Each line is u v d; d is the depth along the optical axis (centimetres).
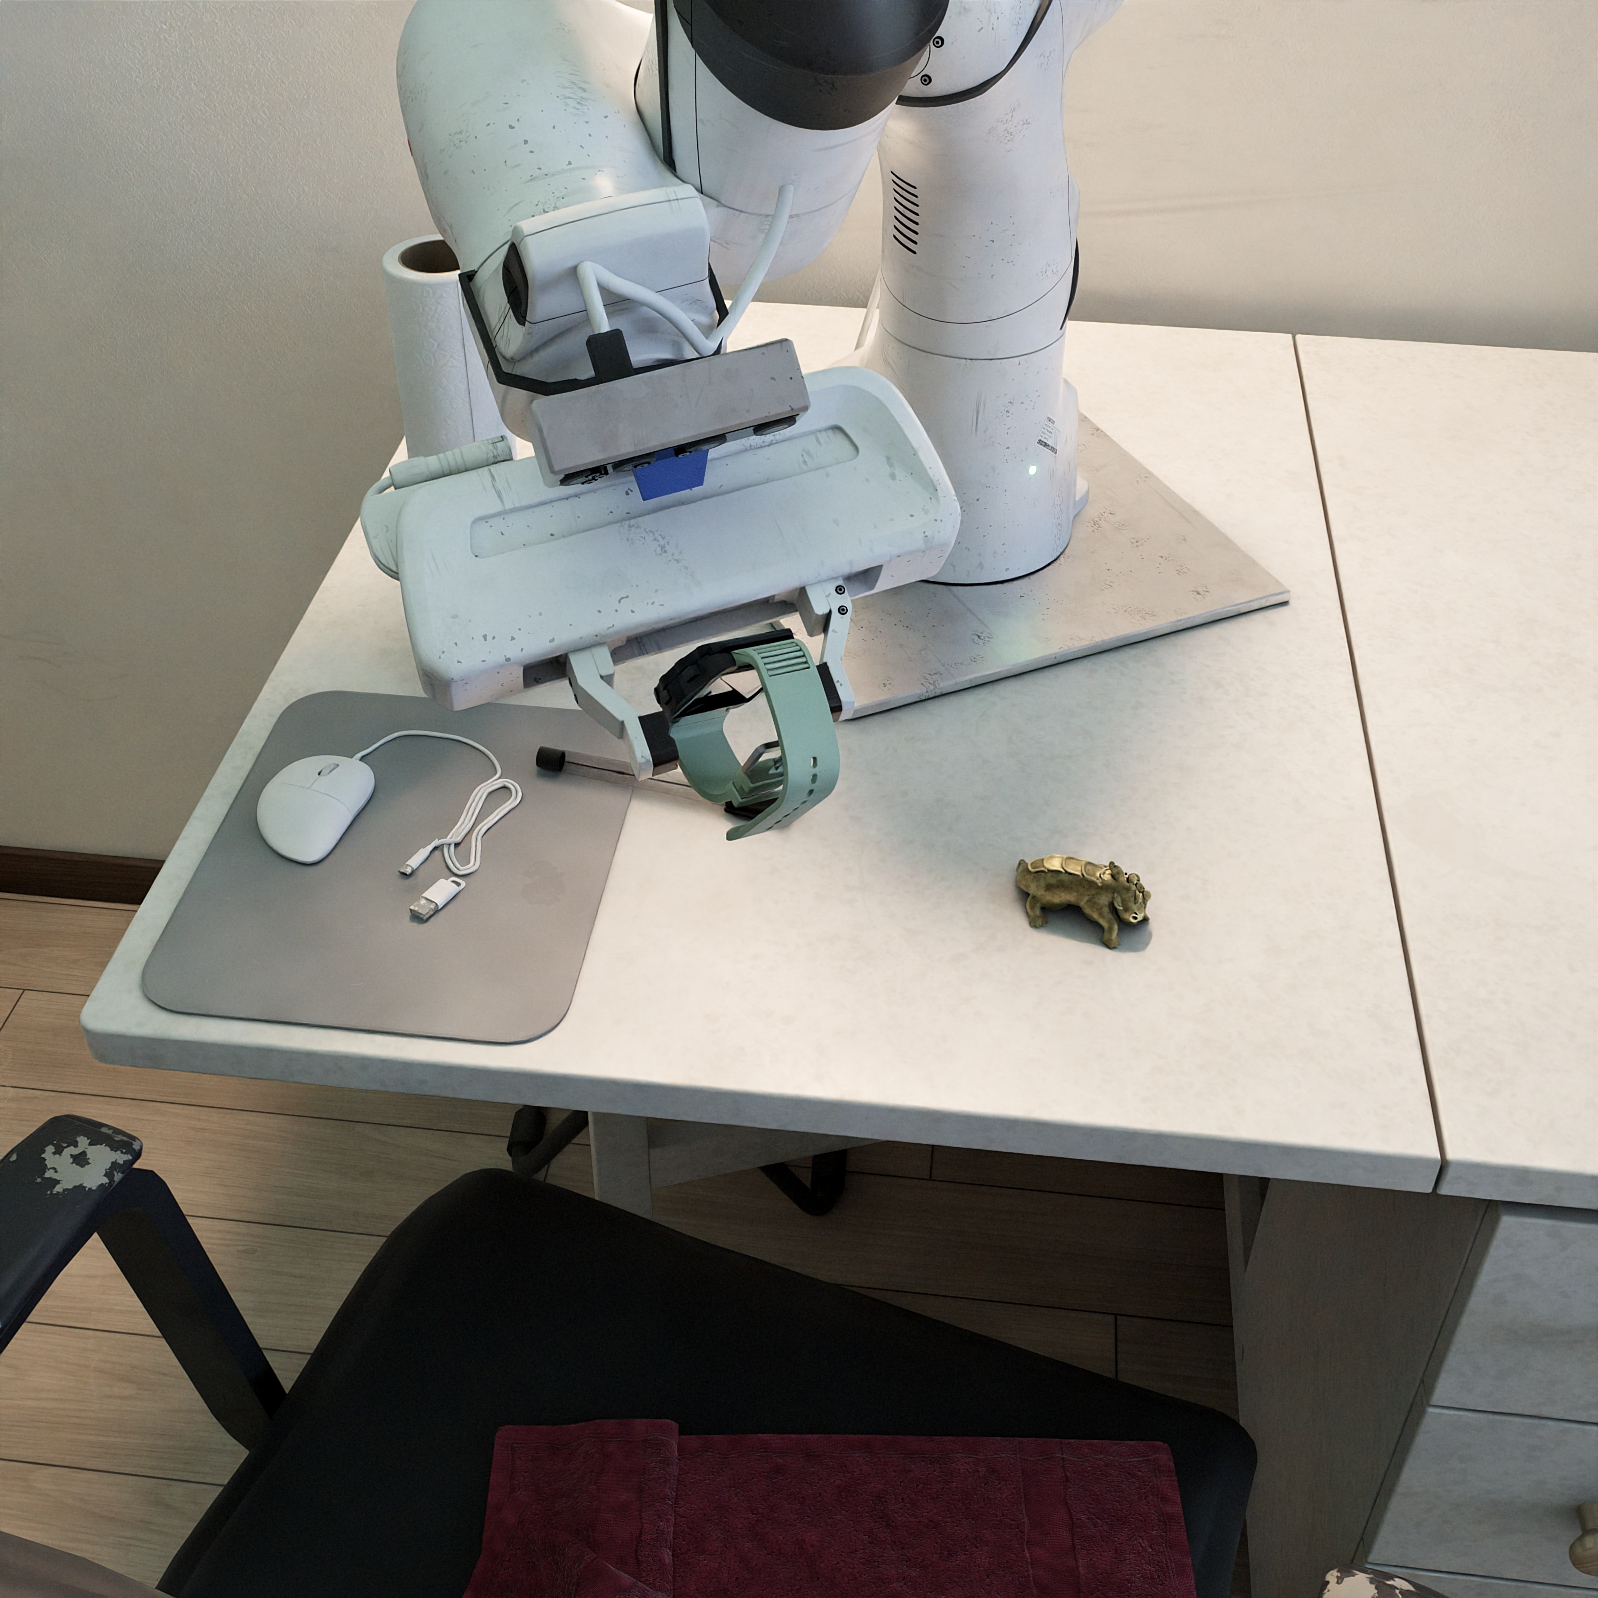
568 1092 87.0
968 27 89.9
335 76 144.2
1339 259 143.8
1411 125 137.0
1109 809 100.9
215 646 180.3
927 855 97.9
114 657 182.6
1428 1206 96.7
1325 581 117.9
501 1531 92.2
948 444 111.4
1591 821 100.4
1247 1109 84.9
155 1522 148.4
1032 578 116.3
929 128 94.8
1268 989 90.7
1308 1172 84.4
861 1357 103.2
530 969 91.1
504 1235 108.7
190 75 145.5
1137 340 143.1
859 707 106.2
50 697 186.8
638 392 62.0
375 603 115.3
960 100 92.1
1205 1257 168.7
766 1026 88.6
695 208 63.4
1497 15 131.7
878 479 68.7
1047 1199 173.5
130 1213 90.4
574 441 61.5
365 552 119.7
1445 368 140.0
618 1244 109.6
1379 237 142.4
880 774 103.0
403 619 114.0
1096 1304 164.8
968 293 105.5
